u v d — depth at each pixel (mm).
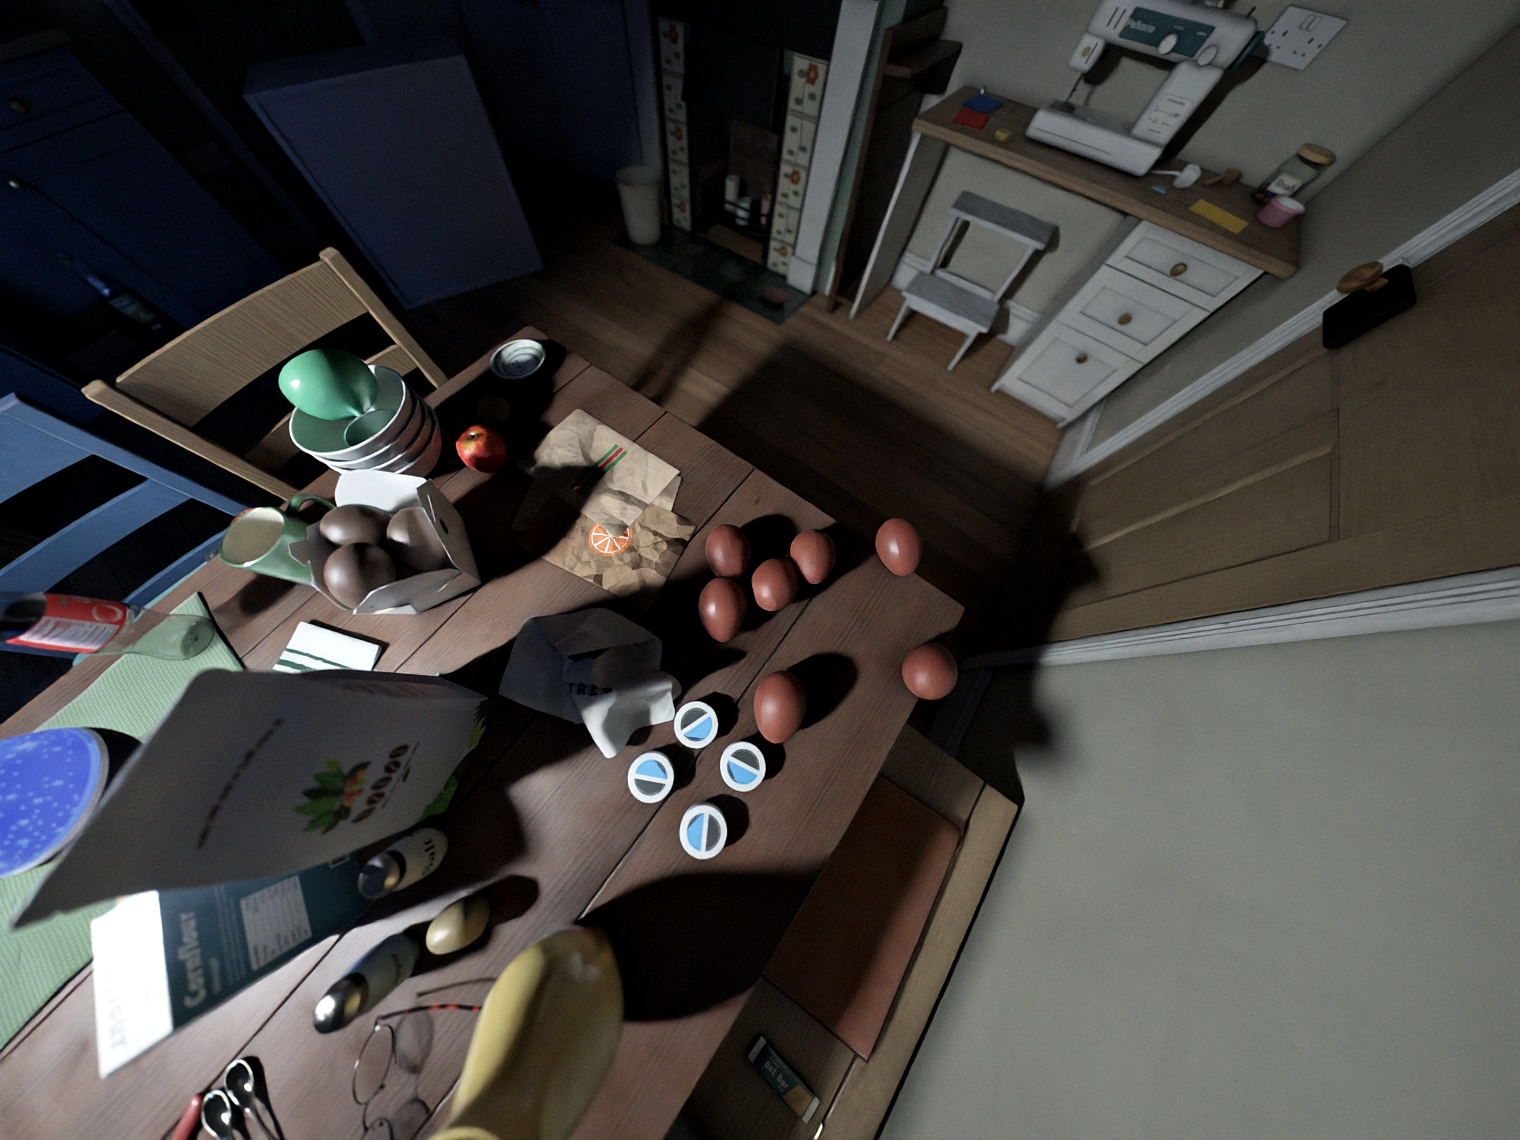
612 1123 290
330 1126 282
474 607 462
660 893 356
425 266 1676
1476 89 677
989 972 525
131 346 1469
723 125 1740
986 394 1635
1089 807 559
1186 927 381
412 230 1546
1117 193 964
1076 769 619
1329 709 387
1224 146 1014
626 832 376
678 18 1324
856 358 1694
